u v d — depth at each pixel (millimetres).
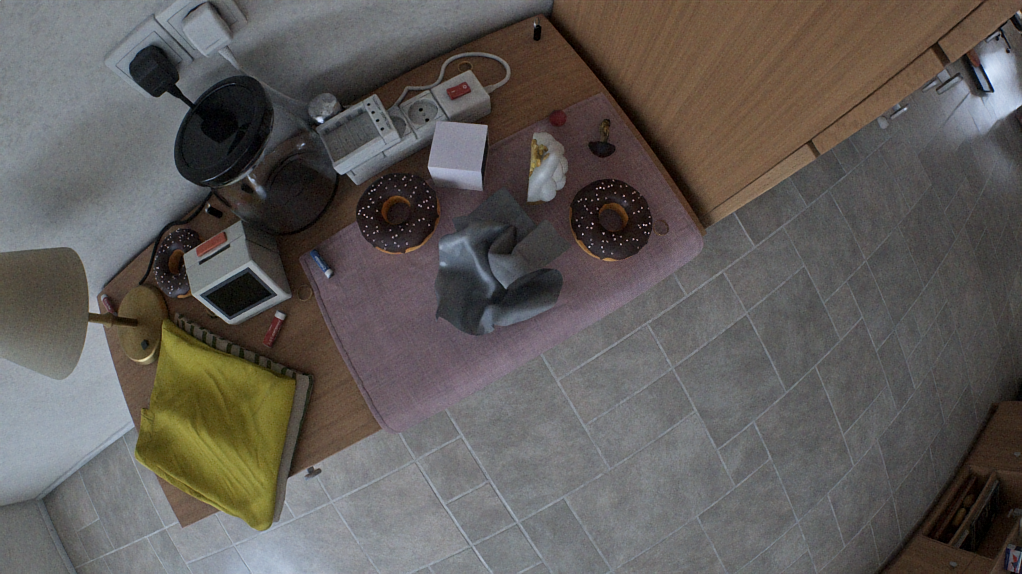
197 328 484
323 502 1176
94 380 742
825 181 1355
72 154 303
